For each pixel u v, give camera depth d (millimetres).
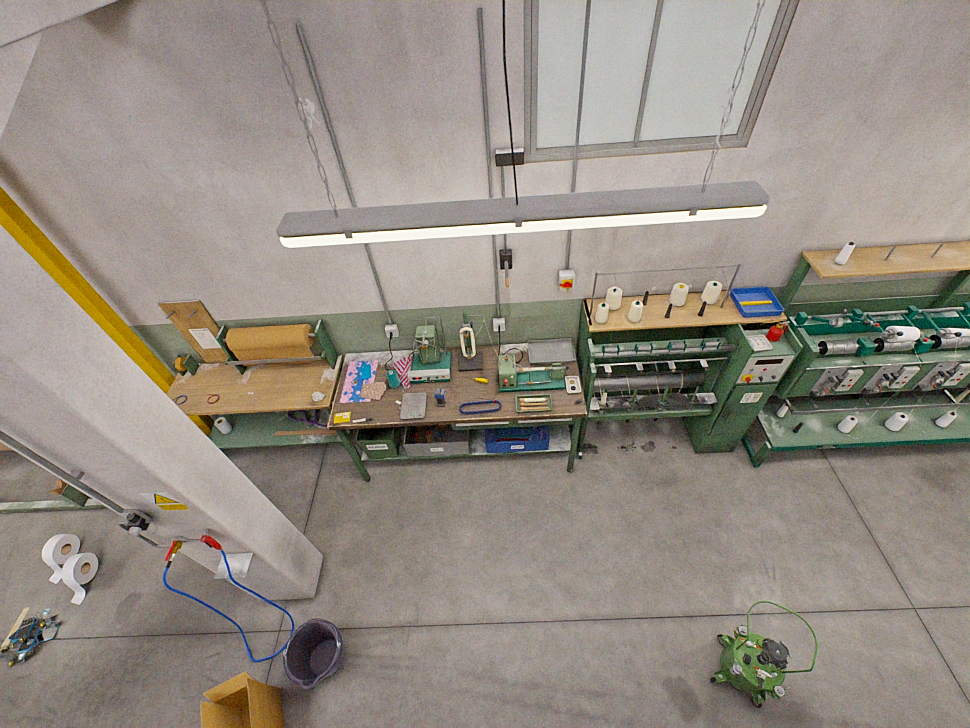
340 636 2791
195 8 1941
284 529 2822
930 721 2558
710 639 2885
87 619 3200
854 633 2858
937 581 3022
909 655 2765
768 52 2112
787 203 2677
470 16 1980
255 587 2962
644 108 2296
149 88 2165
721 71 2179
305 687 2619
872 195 2648
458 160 2450
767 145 2421
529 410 3057
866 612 2929
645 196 1435
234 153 2401
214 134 2327
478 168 2485
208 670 2946
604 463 3753
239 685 2564
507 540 3383
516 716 2689
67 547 3488
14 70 1373
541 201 1455
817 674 2731
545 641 2935
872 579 3054
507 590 3153
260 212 2658
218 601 3225
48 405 1461
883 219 2768
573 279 2981
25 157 2396
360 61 2098
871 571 3087
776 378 3030
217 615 3164
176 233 2751
